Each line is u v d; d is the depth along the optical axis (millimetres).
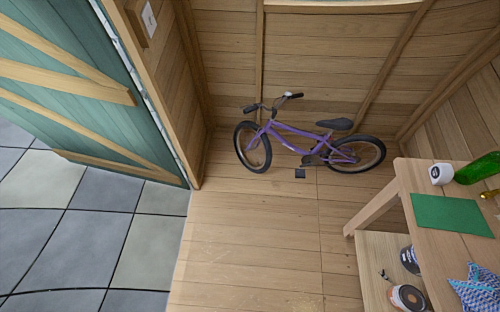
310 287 1616
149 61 1091
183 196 1922
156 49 1150
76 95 1207
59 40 943
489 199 989
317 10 1303
